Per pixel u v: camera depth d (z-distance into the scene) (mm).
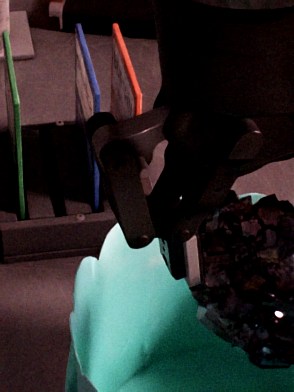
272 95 328
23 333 627
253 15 306
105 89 839
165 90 362
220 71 324
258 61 316
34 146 720
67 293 656
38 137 729
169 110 368
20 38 885
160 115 368
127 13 887
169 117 361
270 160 394
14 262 674
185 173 394
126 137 363
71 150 718
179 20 318
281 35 307
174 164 402
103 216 665
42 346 619
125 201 377
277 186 750
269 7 290
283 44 311
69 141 726
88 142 667
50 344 621
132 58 878
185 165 398
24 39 884
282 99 330
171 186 412
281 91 327
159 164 764
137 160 372
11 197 676
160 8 326
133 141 366
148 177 699
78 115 710
